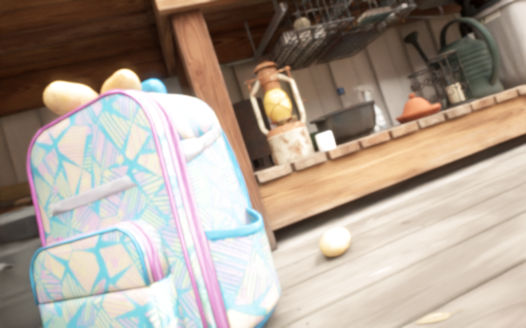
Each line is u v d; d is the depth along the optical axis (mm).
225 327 399
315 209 943
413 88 1431
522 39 1260
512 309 354
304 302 528
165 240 391
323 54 1486
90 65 1303
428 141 1064
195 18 917
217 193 470
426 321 378
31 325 872
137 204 408
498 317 349
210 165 477
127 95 412
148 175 402
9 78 1229
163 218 393
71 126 458
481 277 435
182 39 901
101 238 384
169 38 1044
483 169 1041
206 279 394
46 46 1108
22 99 1230
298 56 1311
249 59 1476
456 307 389
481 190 823
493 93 1272
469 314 369
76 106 490
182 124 449
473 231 590
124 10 1050
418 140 1055
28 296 871
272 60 1307
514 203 662
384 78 1687
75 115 458
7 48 1047
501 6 1275
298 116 1570
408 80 1747
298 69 1490
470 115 1118
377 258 610
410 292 455
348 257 663
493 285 409
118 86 490
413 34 1647
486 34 1226
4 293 861
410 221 762
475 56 1286
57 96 472
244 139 1204
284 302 552
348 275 577
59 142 469
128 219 413
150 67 1358
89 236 394
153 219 398
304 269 676
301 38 1105
